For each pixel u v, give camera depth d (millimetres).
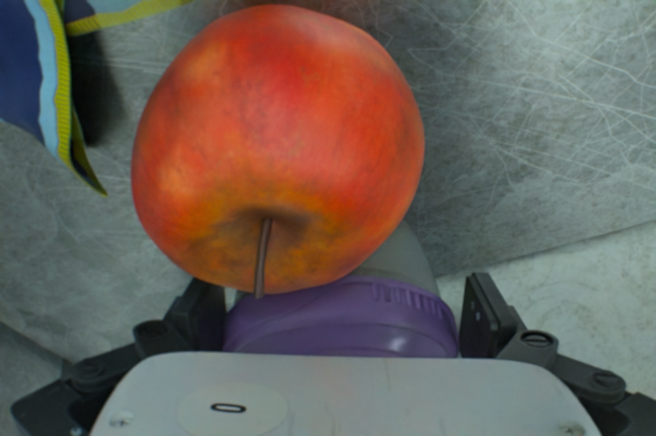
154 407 89
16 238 187
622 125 192
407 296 165
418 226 226
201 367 106
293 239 116
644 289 254
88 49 128
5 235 184
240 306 161
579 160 206
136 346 126
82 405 108
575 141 197
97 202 182
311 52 99
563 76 170
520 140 193
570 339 251
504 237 241
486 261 255
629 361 237
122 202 185
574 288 264
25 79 116
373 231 116
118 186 177
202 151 92
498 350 154
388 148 107
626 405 134
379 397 102
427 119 178
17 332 263
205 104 91
